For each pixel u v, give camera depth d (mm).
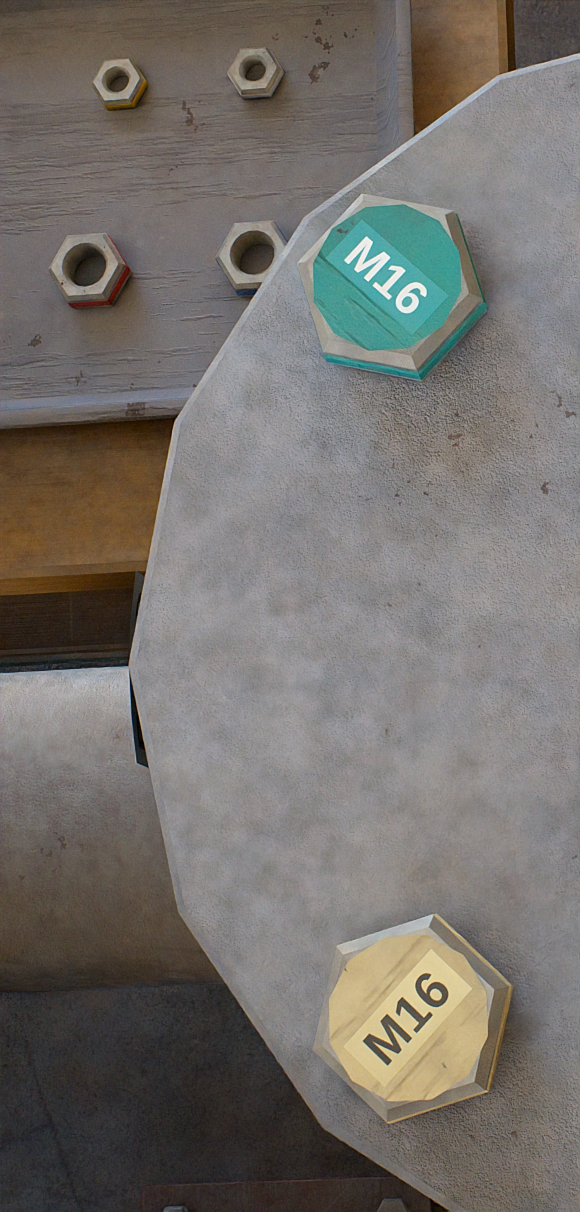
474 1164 335
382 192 368
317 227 368
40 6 904
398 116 848
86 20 902
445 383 360
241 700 353
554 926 341
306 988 342
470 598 353
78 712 570
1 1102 1374
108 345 872
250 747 351
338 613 354
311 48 890
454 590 353
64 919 559
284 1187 1340
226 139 885
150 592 357
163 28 898
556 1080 336
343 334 352
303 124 884
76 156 890
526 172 367
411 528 356
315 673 352
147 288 875
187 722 353
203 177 883
